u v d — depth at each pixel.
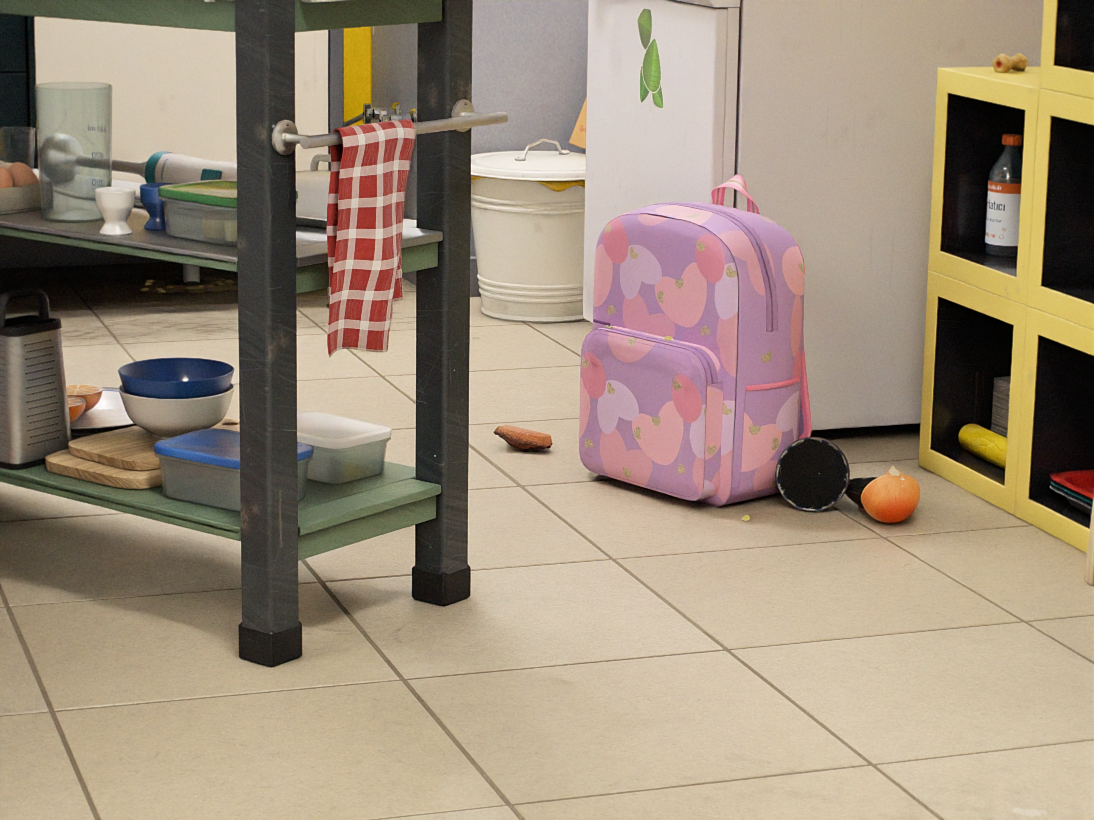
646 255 3.749
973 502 3.769
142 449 3.217
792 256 3.696
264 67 2.825
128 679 2.931
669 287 3.721
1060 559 3.479
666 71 4.112
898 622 3.190
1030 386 3.630
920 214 4.083
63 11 3.017
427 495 3.168
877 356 4.114
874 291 4.087
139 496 3.109
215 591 3.273
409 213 5.532
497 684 2.936
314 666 2.988
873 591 3.319
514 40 5.269
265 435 2.920
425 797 2.590
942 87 3.833
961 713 2.862
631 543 3.526
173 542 3.494
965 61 4.049
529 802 2.584
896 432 4.202
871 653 3.068
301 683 2.928
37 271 5.578
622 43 4.298
